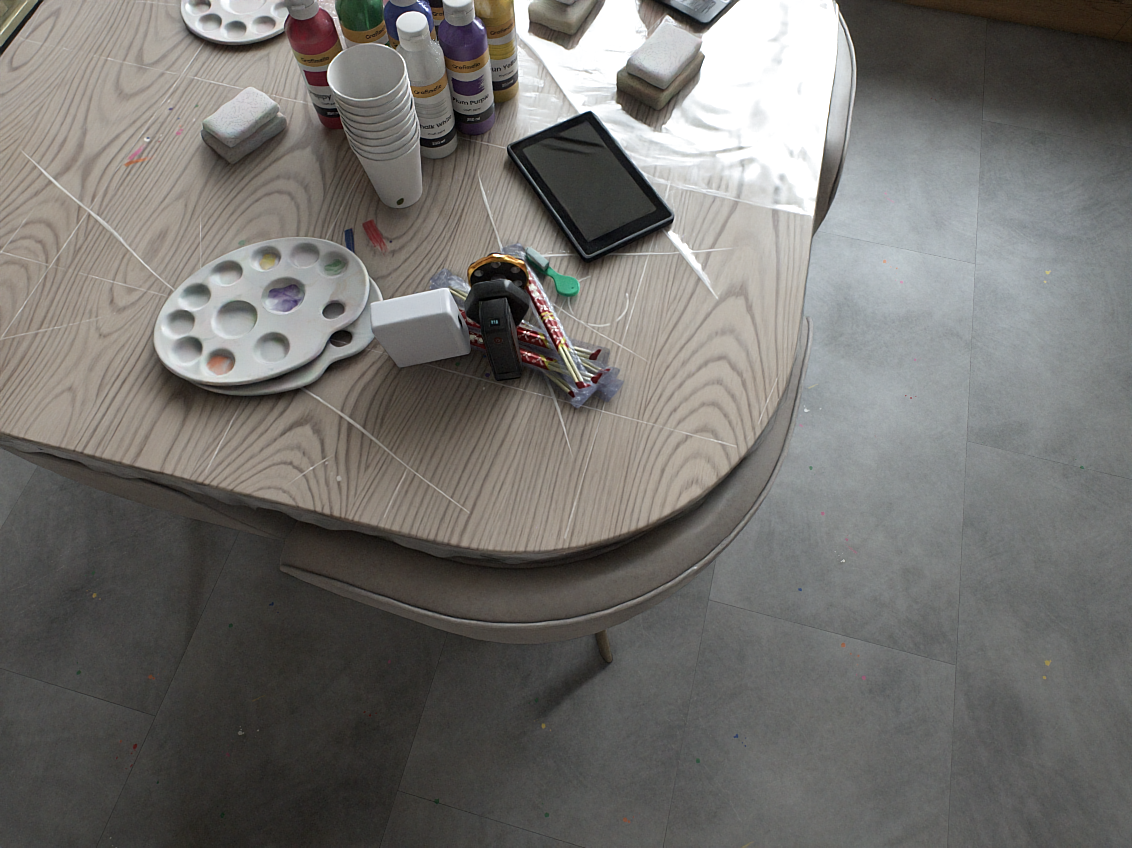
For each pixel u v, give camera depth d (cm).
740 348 77.0
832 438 154.0
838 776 128.3
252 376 73.8
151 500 85.9
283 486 71.0
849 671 135.3
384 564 71.0
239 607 140.3
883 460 152.0
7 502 148.9
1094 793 127.1
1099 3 193.9
